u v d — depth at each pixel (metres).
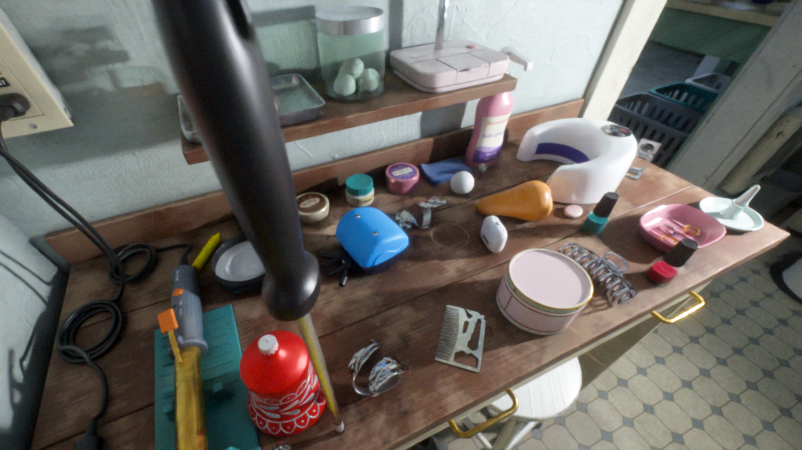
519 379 0.398
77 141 0.438
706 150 1.479
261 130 0.096
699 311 1.419
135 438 0.354
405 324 0.442
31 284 0.465
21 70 0.346
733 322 1.380
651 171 0.672
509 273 0.420
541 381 0.783
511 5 0.564
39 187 0.336
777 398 1.170
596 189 0.579
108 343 0.426
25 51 0.351
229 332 0.435
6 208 0.454
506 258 0.519
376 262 0.465
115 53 0.396
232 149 0.093
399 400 0.375
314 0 0.443
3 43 0.329
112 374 0.403
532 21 0.601
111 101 0.425
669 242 0.525
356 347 0.421
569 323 0.416
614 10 0.661
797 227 1.689
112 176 0.483
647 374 1.238
